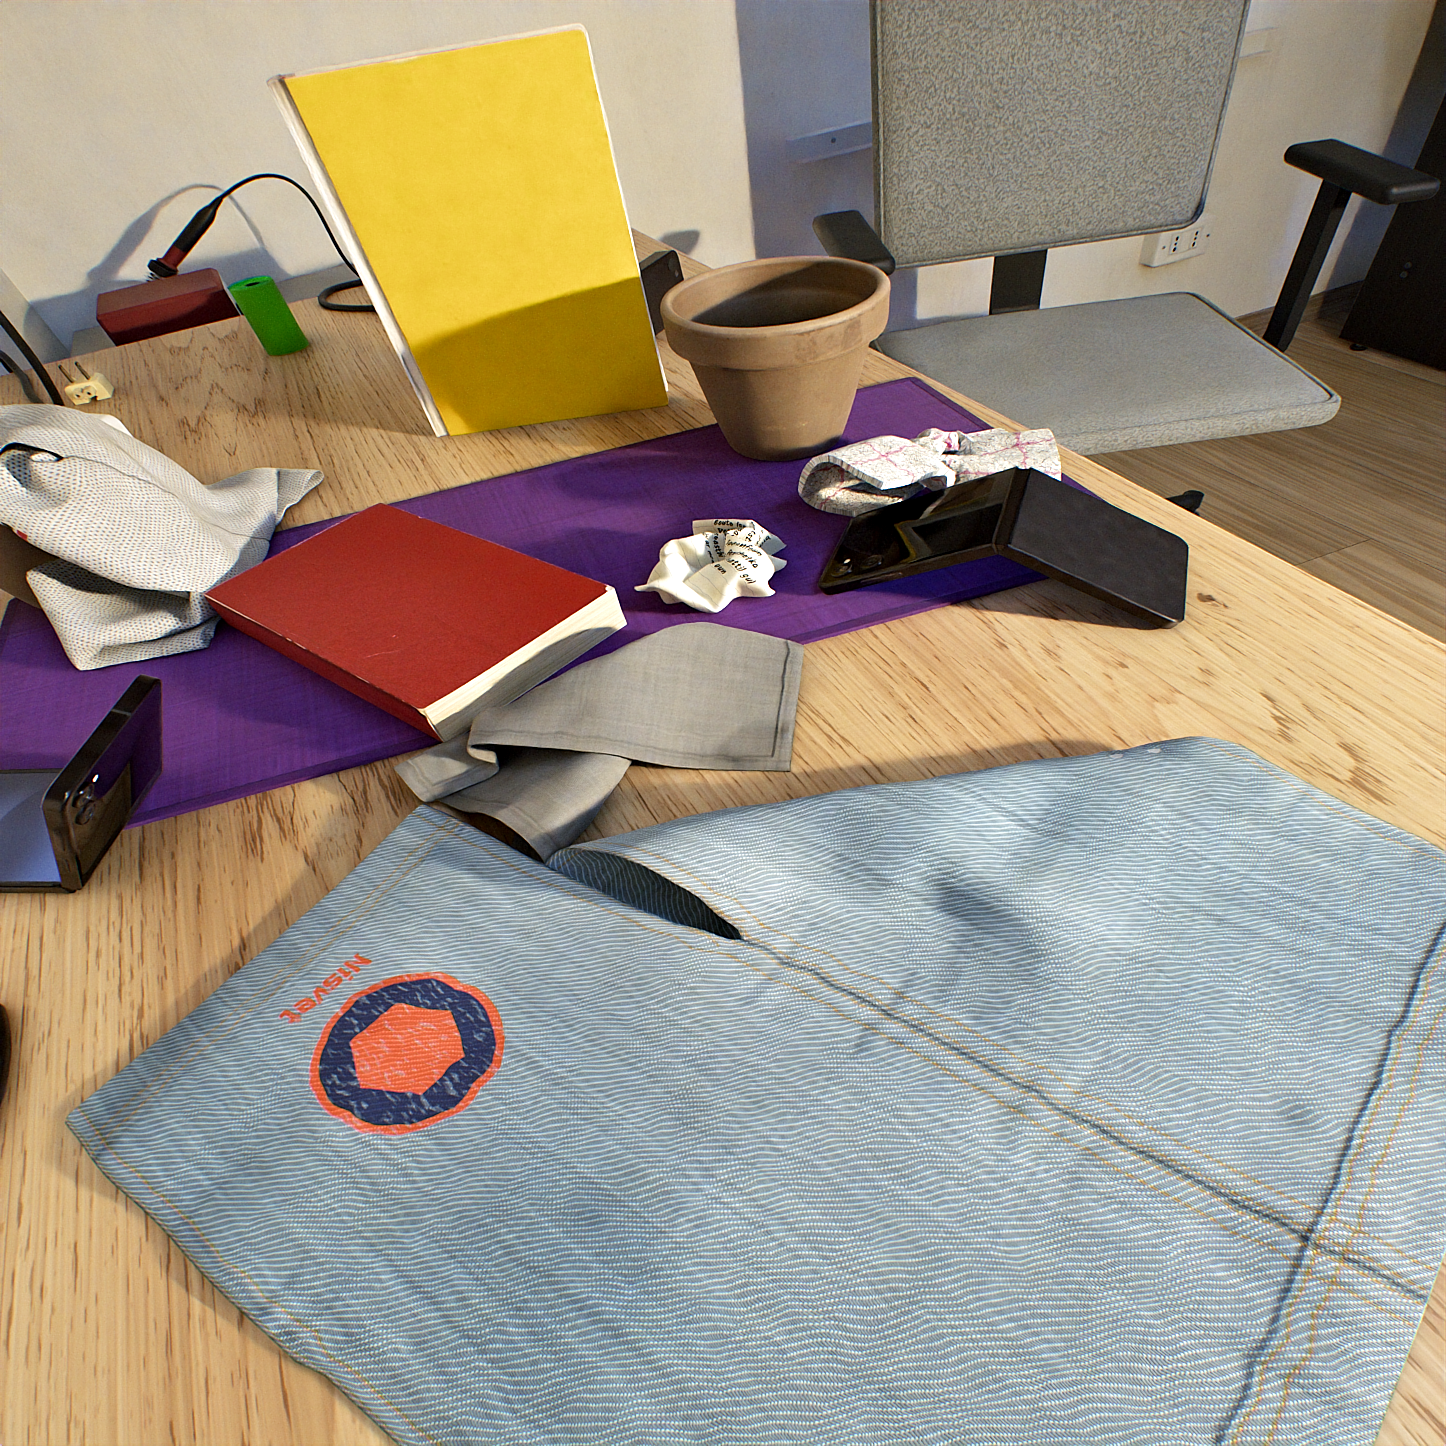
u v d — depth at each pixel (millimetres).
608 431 578
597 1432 208
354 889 329
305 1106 272
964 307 1738
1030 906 275
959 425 519
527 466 558
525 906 311
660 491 510
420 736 389
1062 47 1059
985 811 298
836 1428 202
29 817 376
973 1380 205
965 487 413
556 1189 248
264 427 658
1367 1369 197
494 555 439
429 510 530
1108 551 383
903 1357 210
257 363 757
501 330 545
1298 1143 231
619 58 1233
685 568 421
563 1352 219
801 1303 221
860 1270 224
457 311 533
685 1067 267
